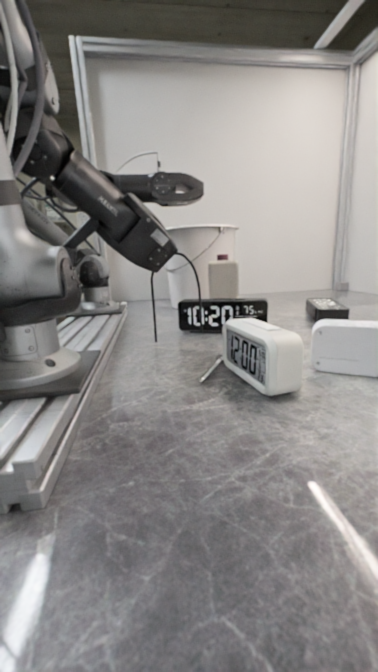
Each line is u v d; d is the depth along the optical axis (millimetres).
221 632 133
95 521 193
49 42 1958
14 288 291
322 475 225
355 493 207
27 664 125
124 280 1273
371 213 1174
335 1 1734
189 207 1240
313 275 1389
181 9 1726
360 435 272
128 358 519
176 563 164
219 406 337
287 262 1356
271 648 127
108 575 159
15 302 301
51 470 220
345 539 174
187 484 222
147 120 1143
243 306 637
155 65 1104
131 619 139
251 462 242
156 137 1161
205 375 409
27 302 303
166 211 1231
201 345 579
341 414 309
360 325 391
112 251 1238
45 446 212
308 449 256
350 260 1317
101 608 144
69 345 465
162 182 693
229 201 1257
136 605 145
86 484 226
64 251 325
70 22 1802
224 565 162
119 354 544
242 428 291
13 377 293
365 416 303
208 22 1849
